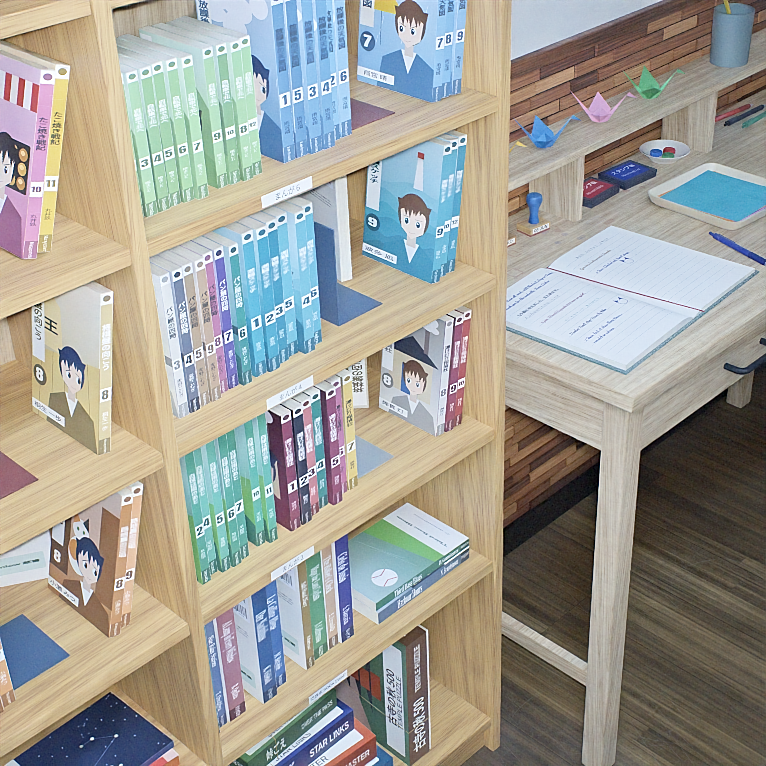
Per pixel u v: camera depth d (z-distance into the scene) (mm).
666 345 1791
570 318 1840
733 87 2548
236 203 1314
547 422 1856
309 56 1362
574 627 2387
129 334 1307
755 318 1856
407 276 1682
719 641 2343
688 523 2630
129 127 1241
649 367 1744
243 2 1336
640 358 1758
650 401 1759
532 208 2087
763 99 2574
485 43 1528
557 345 1798
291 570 1671
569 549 2575
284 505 1611
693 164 2317
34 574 1561
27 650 1463
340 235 1641
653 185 2247
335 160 1400
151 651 1464
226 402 1443
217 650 1618
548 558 2554
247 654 1679
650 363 1753
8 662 1448
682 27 2343
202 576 1541
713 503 2682
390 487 1697
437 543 1912
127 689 1720
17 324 1496
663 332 1795
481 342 1749
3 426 1419
